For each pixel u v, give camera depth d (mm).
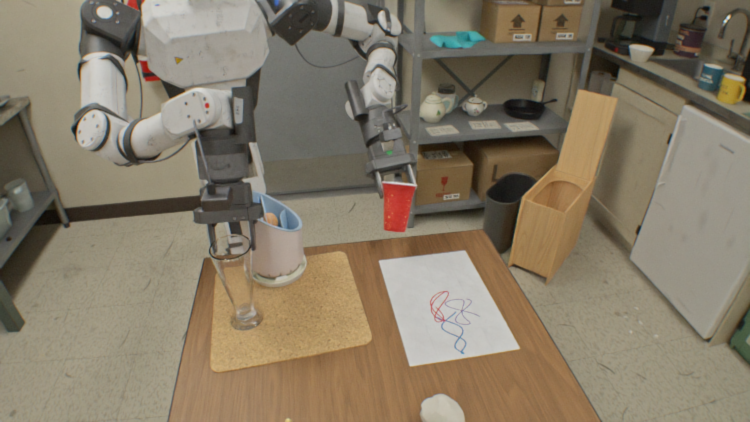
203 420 700
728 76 1558
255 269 945
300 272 972
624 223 2195
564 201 2224
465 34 2037
